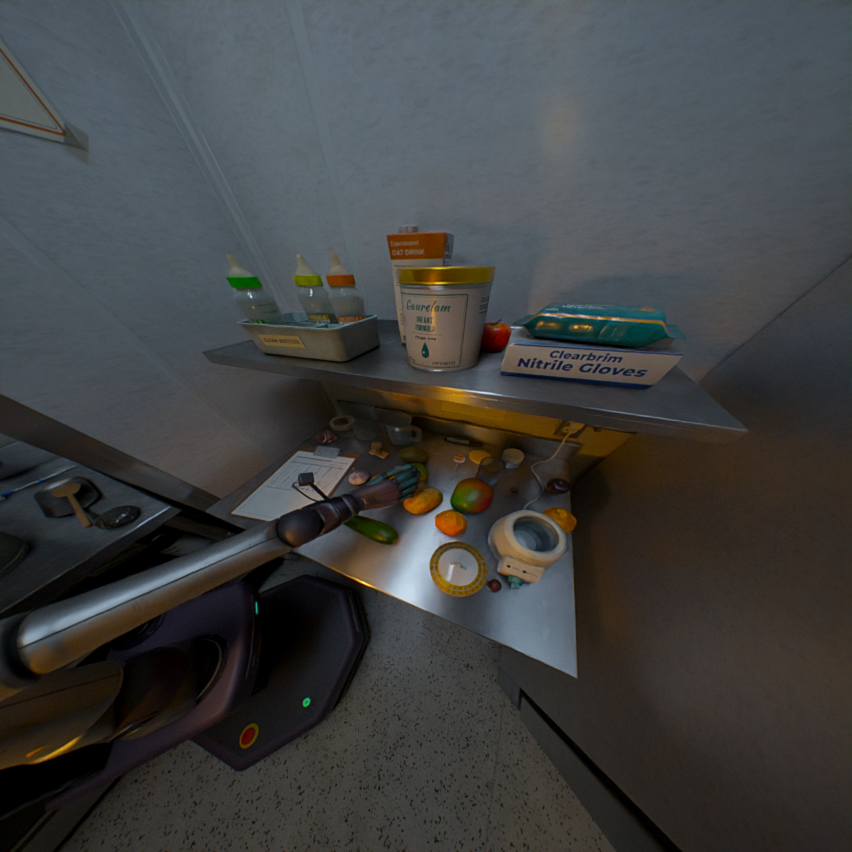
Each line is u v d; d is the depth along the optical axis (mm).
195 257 448
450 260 361
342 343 368
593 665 395
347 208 405
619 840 266
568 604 407
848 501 193
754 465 270
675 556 323
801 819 162
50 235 316
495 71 259
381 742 748
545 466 684
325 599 886
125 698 331
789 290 310
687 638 272
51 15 273
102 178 336
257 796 674
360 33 268
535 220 339
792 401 257
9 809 284
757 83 219
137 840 625
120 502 595
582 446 661
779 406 267
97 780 353
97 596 233
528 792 673
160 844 620
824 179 244
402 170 345
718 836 195
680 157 262
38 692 255
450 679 859
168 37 320
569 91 253
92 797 636
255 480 656
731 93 226
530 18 230
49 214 311
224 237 476
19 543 485
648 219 304
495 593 423
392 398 782
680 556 316
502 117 280
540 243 357
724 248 301
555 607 404
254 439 687
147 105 348
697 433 241
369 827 635
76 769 340
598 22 221
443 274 246
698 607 272
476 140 300
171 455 520
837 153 231
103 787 654
